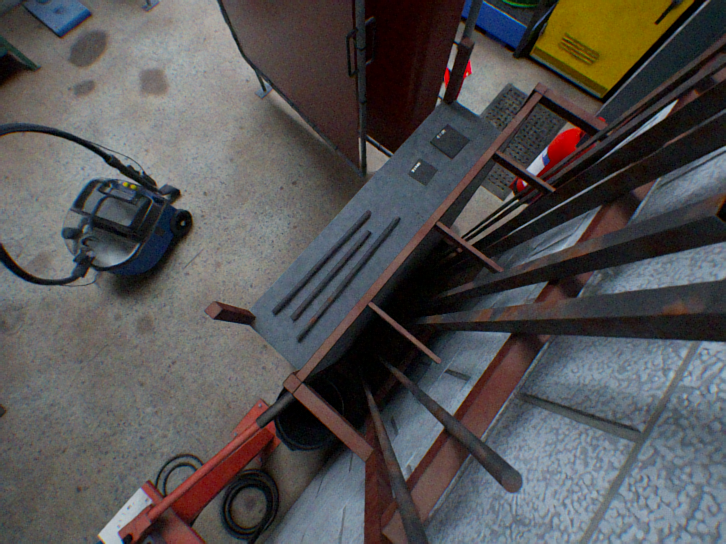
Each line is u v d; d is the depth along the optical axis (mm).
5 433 1695
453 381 775
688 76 578
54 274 1908
